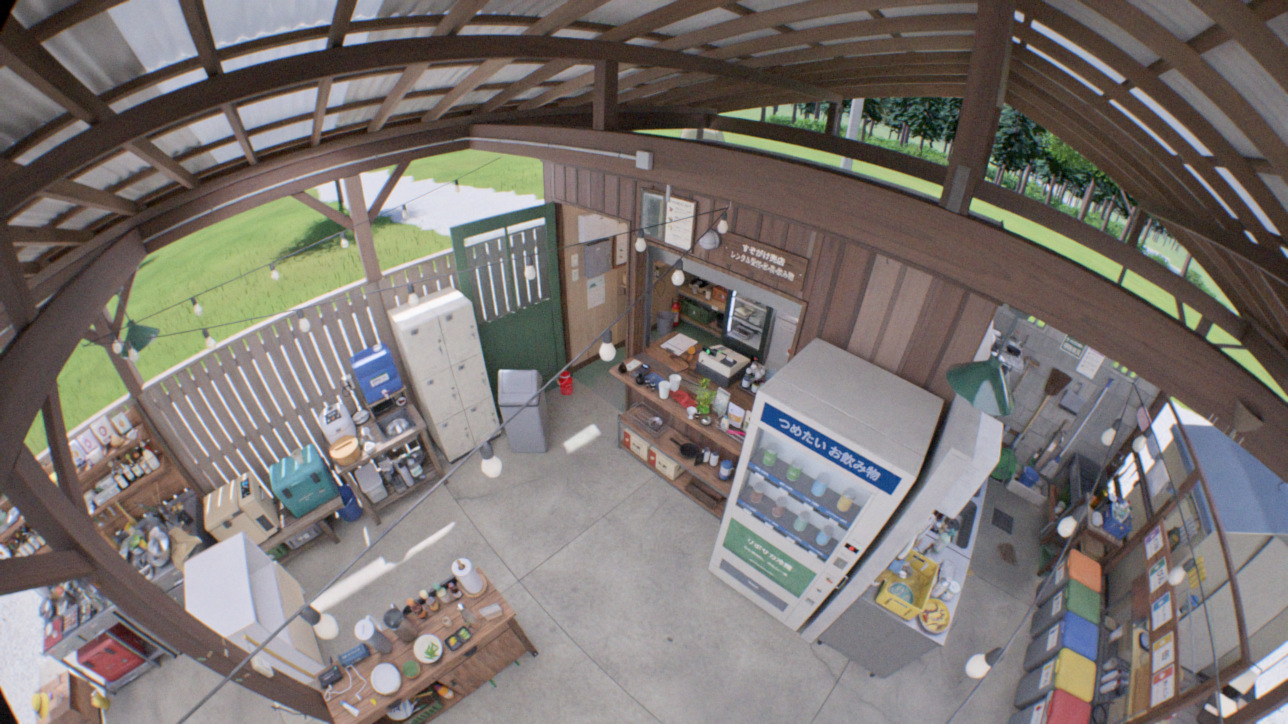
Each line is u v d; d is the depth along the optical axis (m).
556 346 4.330
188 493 1.772
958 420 1.460
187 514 1.611
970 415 1.484
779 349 4.789
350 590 2.380
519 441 3.679
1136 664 1.226
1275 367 0.980
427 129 2.524
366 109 2.020
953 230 1.088
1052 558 2.569
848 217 1.317
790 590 2.324
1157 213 1.730
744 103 4.557
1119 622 1.963
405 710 1.603
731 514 2.402
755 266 2.423
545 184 3.520
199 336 4.781
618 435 3.854
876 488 1.624
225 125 1.149
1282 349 0.909
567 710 2.022
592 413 4.312
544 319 4.061
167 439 1.617
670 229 2.751
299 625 1.798
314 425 2.684
